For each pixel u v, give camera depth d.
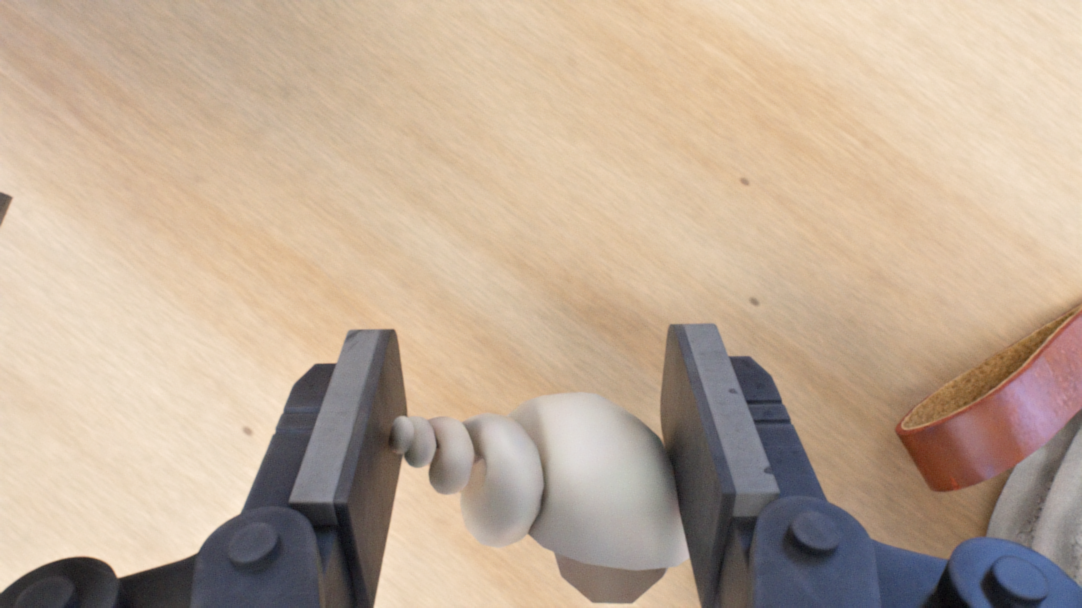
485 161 0.208
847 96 0.214
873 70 0.215
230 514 0.196
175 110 0.206
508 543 0.111
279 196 0.205
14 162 0.203
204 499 0.197
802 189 0.211
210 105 0.207
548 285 0.205
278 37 0.209
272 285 0.203
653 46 0.213
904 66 0.216
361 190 0.206
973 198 0.212
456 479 0.106
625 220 0.208
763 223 0.209
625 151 0.210
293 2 0.211
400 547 0.197
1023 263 0.211
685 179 0.210
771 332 0.207
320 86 0.209
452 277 0.205
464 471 0.106
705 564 0.094
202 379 0.200
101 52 0.207
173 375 0.199
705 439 0.093
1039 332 0.206
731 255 0.208
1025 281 0.211
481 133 0.209
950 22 0.217
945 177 0.213
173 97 0.207
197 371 0.200
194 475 0.197
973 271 0.210
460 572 0.197
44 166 0.203
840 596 0.072
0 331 0.199
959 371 0.207
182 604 0.078
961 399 0.206
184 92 0.207
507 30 0.212
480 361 0.203
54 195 0.203
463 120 0.209
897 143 0.213
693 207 0.209
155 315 0.201
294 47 0.209
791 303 0.208
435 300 0.204
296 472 0.093
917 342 0.208
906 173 0.212
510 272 0.205
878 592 0.073
